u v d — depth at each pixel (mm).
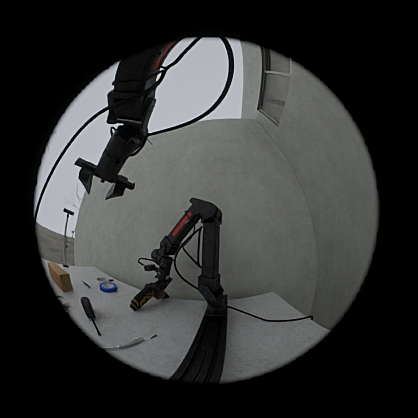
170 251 387
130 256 591
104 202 834
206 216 321
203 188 698
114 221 716
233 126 968
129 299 272
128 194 791
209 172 740
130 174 892
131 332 89
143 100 65
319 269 355
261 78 369
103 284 274
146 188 775
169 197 709
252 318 195
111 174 136
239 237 561
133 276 536
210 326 163
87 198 995
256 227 566
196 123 1087
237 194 652
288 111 412
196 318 234
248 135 876
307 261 425
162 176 792
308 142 387
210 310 230
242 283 467
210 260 289
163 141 1013
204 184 708
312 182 470
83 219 848
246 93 856
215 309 225
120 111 63
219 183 696
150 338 96
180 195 702
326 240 349
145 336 97
